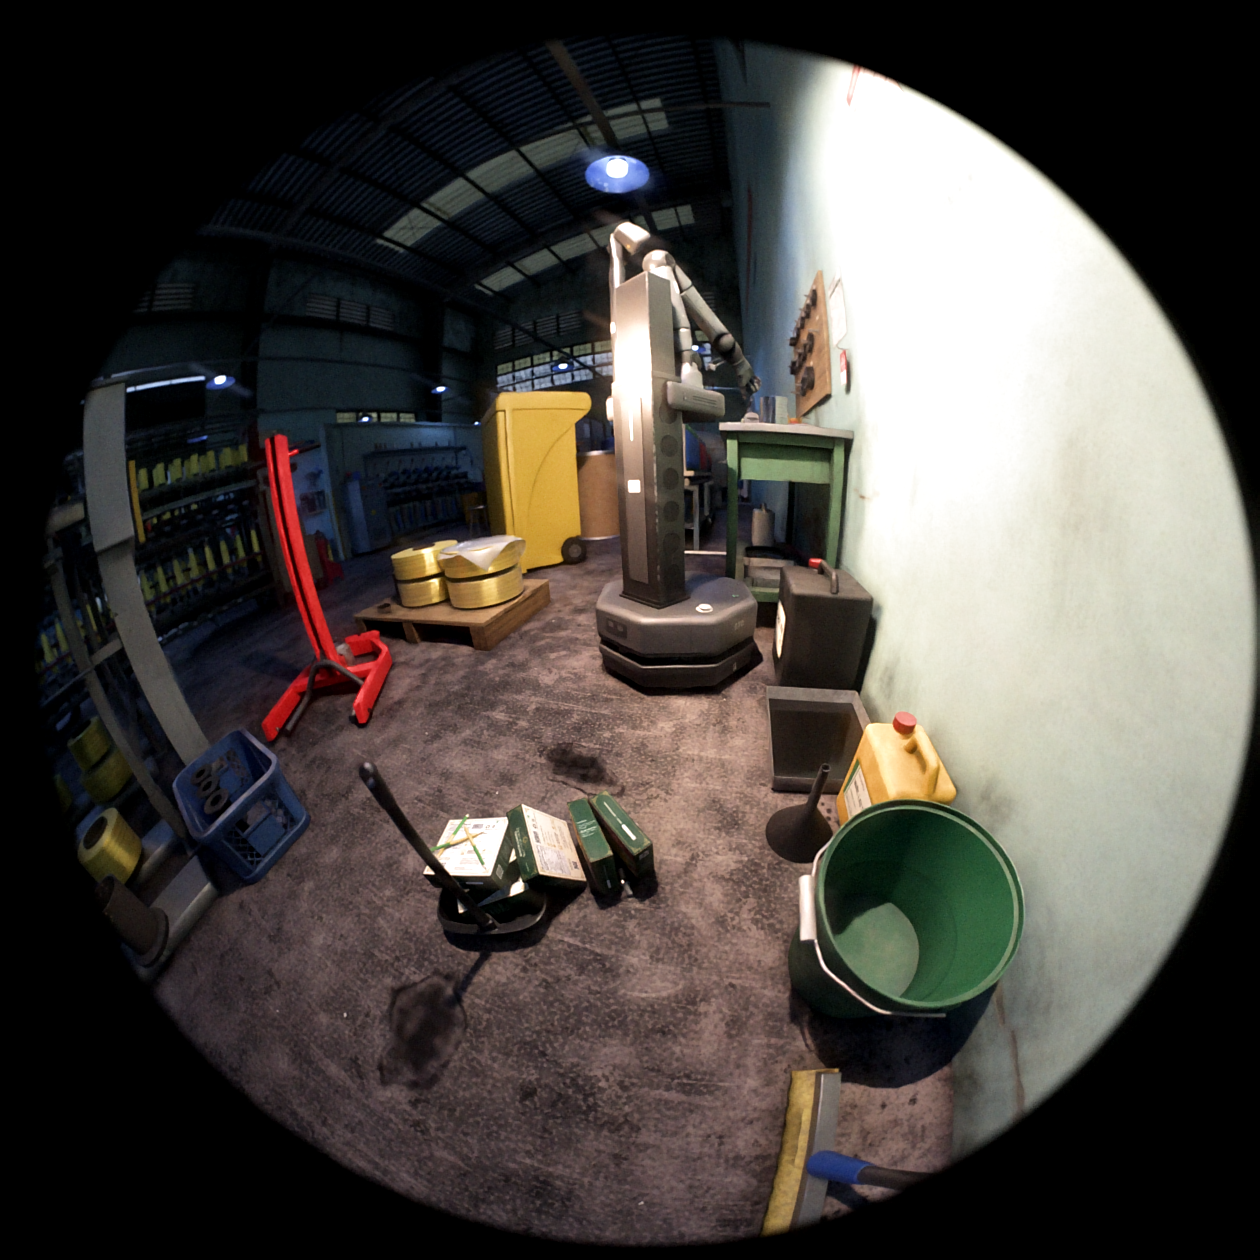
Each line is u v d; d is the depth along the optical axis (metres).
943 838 0.342
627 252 0.753
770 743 0.816
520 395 1.978
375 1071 0.165
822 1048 0.245
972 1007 0.185
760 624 1.525
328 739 0.856
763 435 1.107
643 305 0.691
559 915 0.485
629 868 0.560
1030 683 0.303
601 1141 0.147
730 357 0.979
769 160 0.946
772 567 1.681
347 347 5.624
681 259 7.860
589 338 9.867
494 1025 0.295
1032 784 0.265
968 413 0.387
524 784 0.766
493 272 7.462
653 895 0.523
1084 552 0.203
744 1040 0.282
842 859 0.396
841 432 1.007
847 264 0.665
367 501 4.354
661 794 0.738
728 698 1.050
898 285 0.453
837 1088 0.159
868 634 0.956
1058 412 0.193
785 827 0.586
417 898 0.475
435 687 1.149
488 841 0.488
